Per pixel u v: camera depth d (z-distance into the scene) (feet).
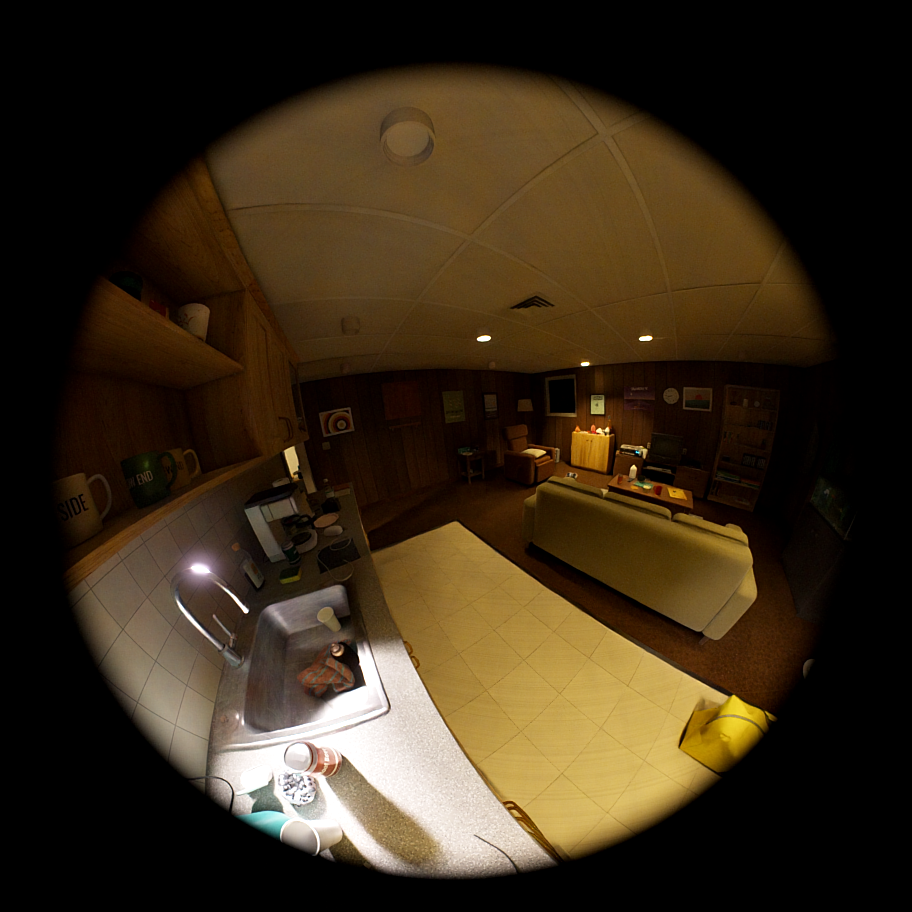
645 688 1.537
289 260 1.372
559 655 2.848
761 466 3.198
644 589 2.862
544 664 2.754
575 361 10.127
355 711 0.770
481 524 8.213
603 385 10.712
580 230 1.334
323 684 1.146
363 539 3.022
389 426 10.468
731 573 1.331
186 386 1.061
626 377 9.221
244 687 0.647
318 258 1.558
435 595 4.979
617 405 10.292
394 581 5.563
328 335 4.050
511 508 9.144
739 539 1.408
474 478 13.535
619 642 2.629
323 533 3.226
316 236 1.191
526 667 2.785
